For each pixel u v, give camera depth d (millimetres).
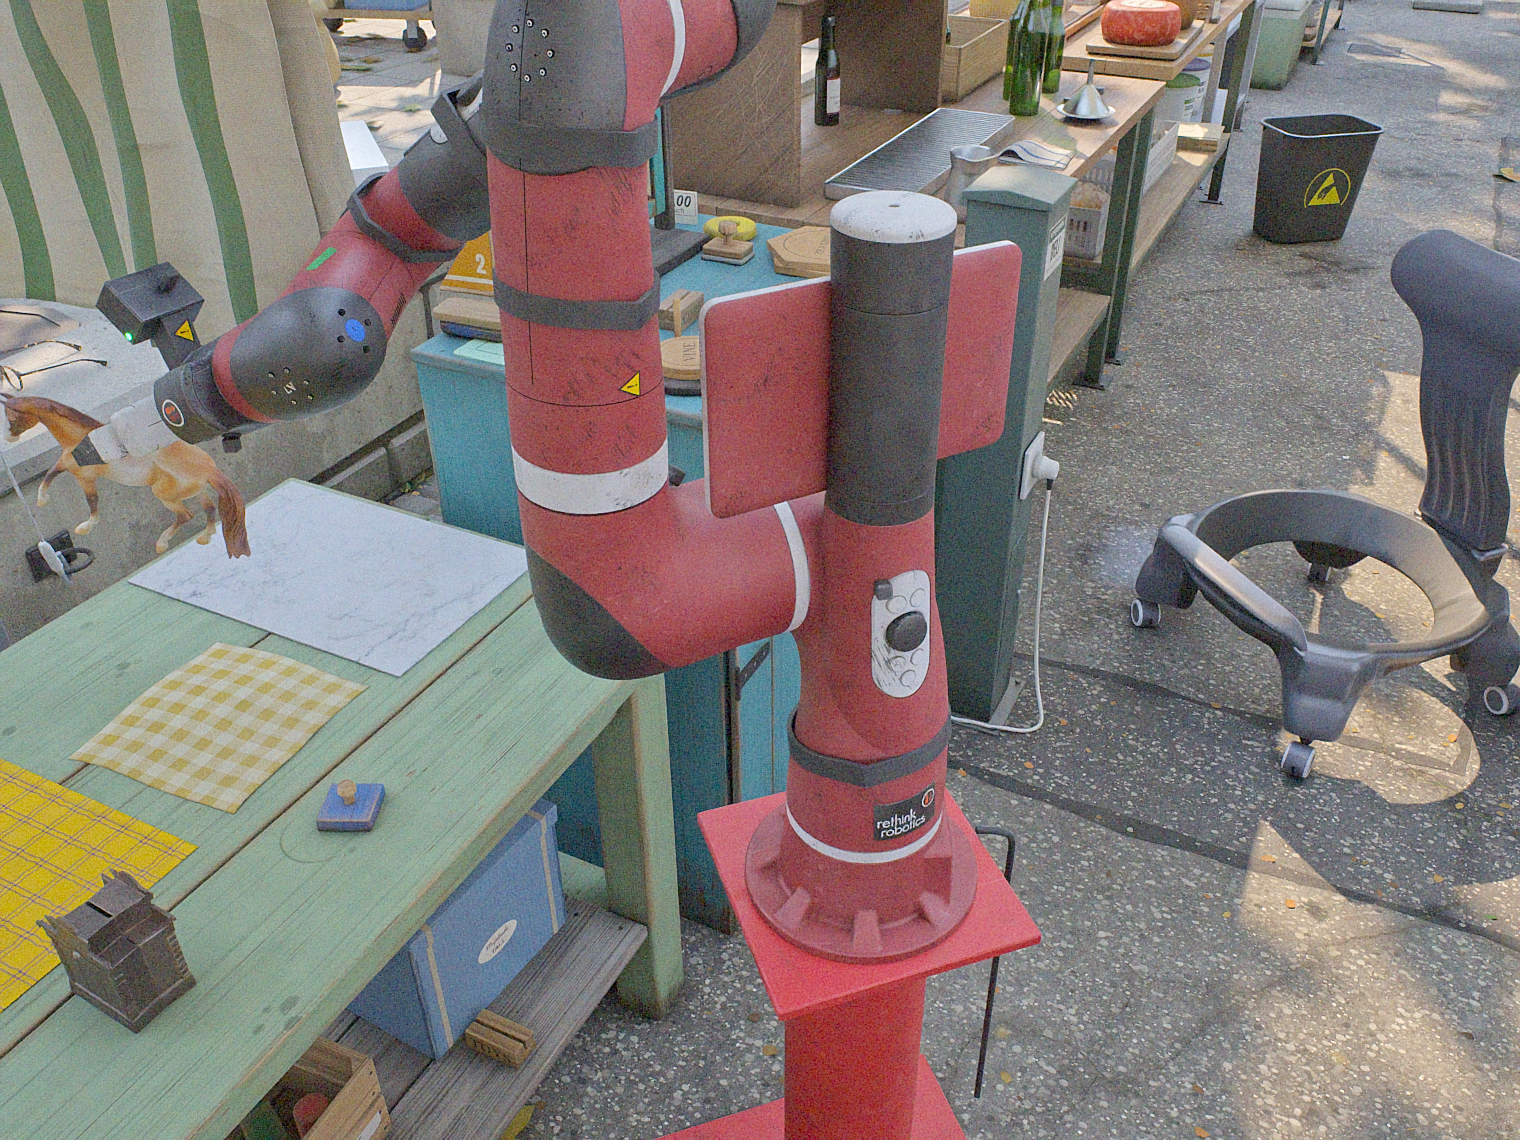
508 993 1537
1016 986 1792
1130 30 3158
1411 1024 1743
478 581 1457
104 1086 917
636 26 711
